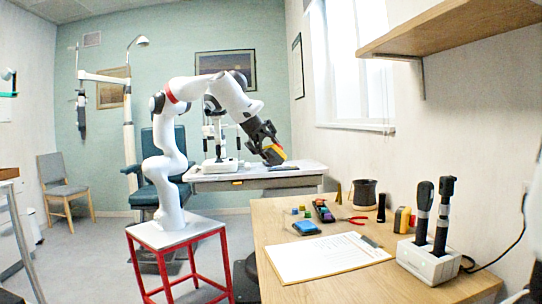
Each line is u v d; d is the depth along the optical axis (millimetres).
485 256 539
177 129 2556
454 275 516
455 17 414
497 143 514
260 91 3295
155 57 3104
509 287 442
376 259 668
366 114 1585
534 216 121
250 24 3192
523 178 436
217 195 3368
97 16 2931
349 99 1876
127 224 2988
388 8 940
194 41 3139
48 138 2869
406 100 920
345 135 1581
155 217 1402
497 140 514
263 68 3269
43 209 2647
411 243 614
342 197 1293
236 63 3224
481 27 439
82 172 3132
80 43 2943
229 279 1512
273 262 703
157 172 1305
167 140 1328
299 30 2531
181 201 2210
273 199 1330
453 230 681
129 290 1648
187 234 1322
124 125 2734
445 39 563
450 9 385
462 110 634
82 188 2805
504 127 488
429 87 774
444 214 519
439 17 429
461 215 649
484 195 561
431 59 742
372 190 1068
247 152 3354
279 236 888
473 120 594
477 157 587
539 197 118
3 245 1448
